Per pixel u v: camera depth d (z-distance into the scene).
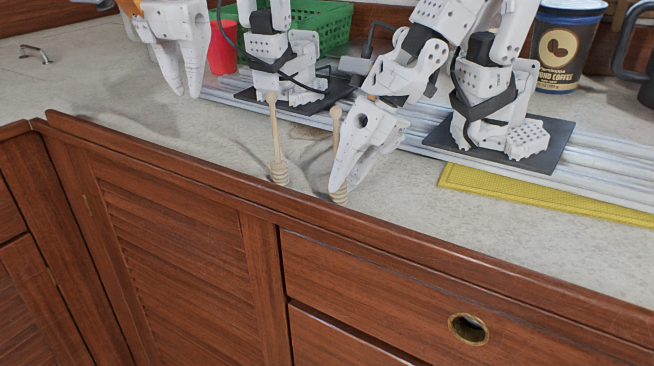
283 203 0.460
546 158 0.491
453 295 0.408
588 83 0.769
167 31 0.425
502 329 0.394
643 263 0.390
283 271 0.552
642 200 0.444
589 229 0.432
